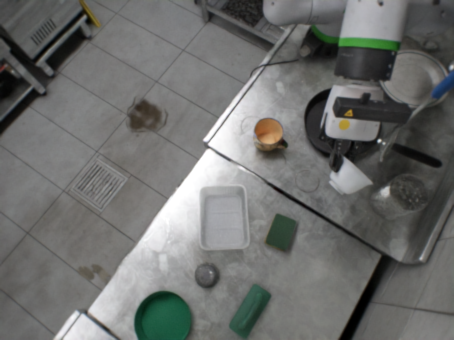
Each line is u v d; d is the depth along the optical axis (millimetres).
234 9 2109
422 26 589
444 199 893
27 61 2234
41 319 1707
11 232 1858
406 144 1031
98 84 2161
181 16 2327
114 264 1788
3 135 2057
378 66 555
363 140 633
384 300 932
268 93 1102
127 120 2070
